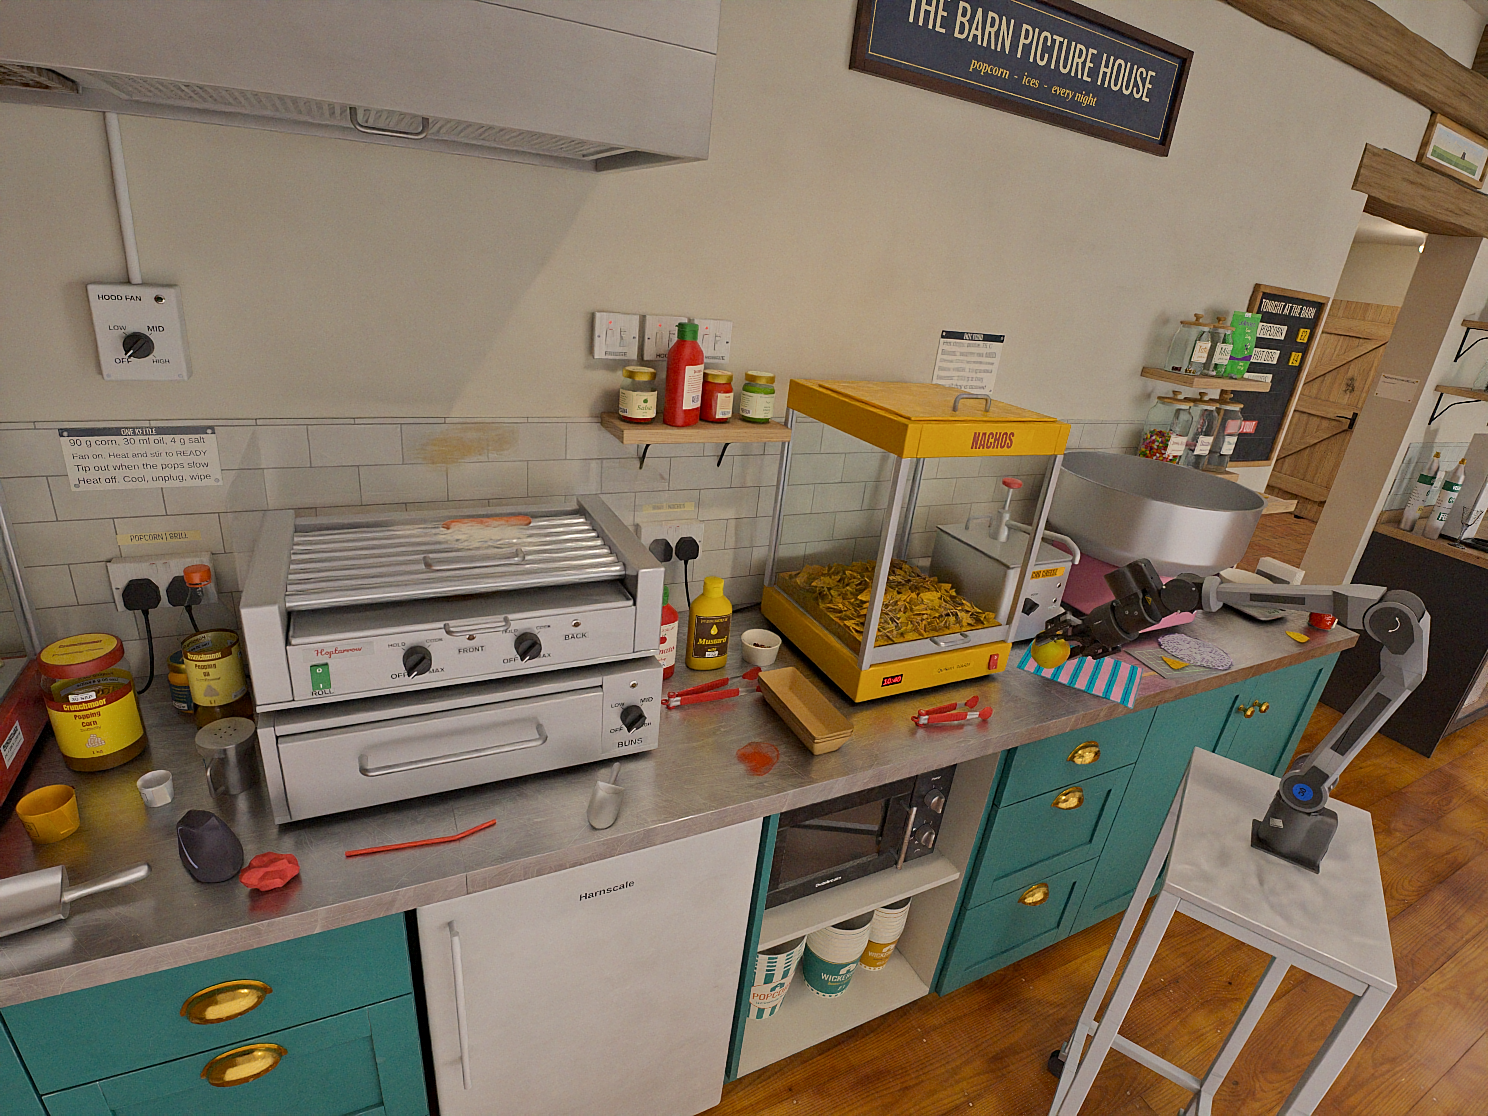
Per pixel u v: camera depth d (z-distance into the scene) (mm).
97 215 1025
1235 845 1126
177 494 1198
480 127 1005
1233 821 1180
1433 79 2182
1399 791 2933
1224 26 1813
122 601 1189
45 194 989
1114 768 1722
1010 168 1691
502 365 1363
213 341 1148
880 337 1710
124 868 863
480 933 1069
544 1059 1239
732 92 1357
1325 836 1074
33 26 623
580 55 831
